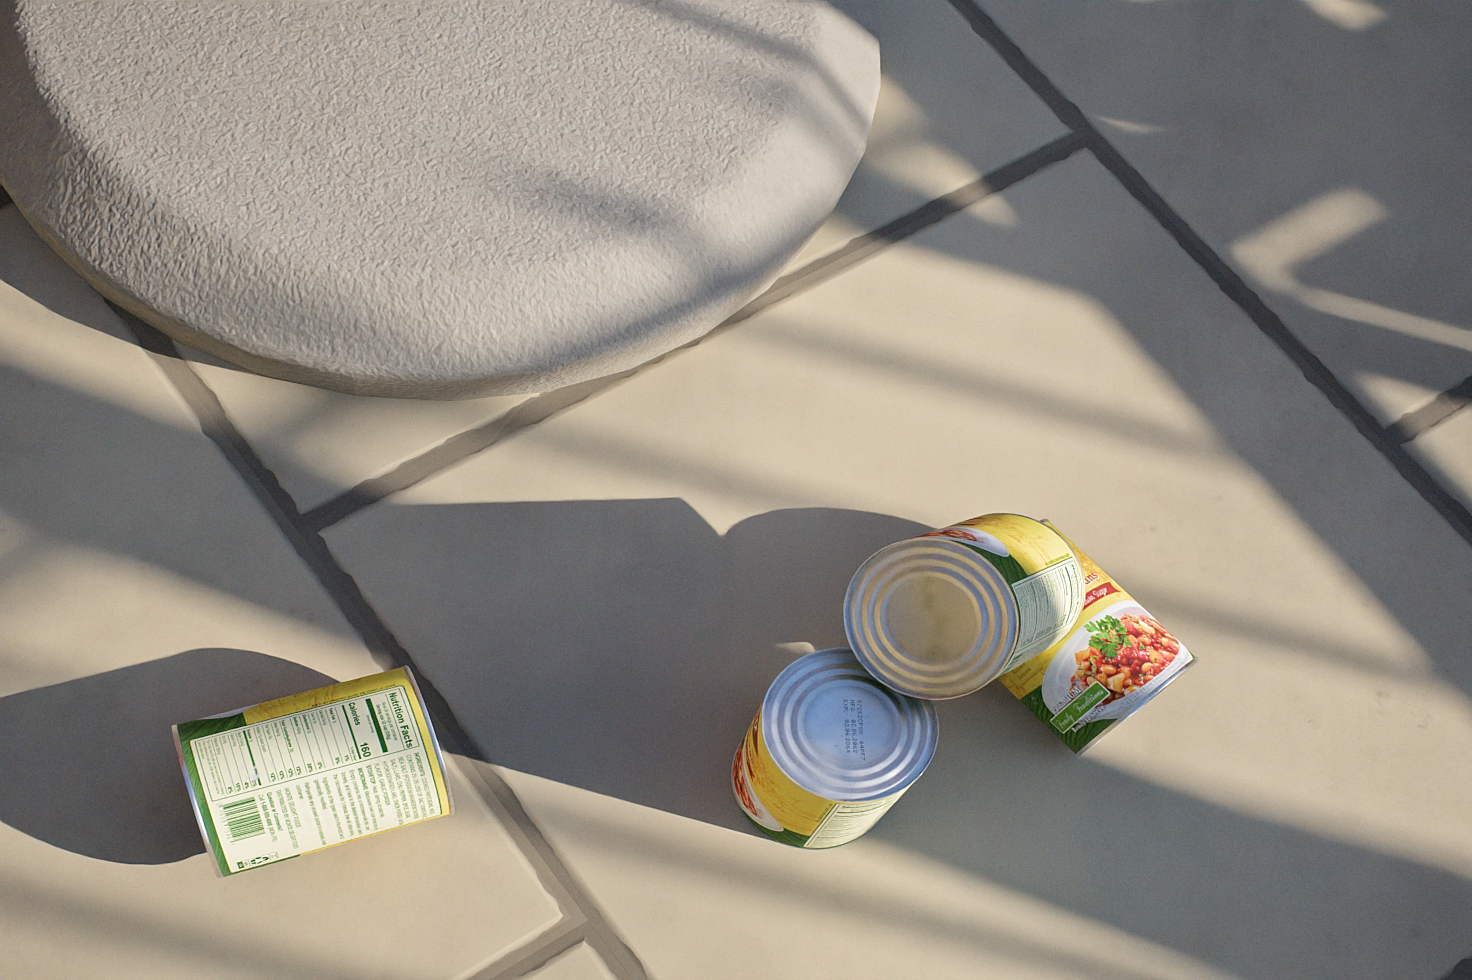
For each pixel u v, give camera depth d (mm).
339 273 949
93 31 984
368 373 969
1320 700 996
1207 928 937
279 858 856
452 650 949
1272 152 1142
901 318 1062
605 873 911
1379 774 982
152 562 949
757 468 1012
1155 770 968
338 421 994
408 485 983
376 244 954
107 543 950
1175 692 987
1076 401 1054
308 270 948
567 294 971
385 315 957
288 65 985
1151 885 942
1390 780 981
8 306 998
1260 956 934
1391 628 1018
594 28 1018
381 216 960
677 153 998
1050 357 1063
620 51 1016
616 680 953
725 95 1017
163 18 990
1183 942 932
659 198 986
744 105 1016
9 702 911
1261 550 1029
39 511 953
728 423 1021
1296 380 1077
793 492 1009
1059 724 929
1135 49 1163
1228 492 1041
